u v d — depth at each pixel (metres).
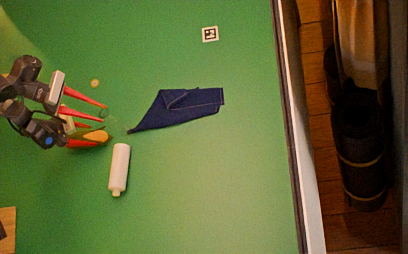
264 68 2.626
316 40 3.403
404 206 2.413
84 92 2.727
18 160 2.687
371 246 3.062
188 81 2.664
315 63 3.368
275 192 2.475
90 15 2.828
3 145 2.718
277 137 2.535
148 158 2.597
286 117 1.867
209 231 2.473
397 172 2.488
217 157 2.552
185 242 2.476
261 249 2.422
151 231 2.510
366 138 2.382
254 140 2.547
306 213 1.779
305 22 3.443
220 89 2.623
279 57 1.926
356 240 3.081
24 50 2.832
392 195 3.113
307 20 3.444
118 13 2.808
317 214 2.214
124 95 2.693
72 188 2.613
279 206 2.457
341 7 1.897
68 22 2.836
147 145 2.614
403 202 2.374
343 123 2.404
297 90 2.133
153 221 2.520
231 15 2.718
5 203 2.642
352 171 2.684
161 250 2.482
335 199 3.152
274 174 2.495
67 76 2.761
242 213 2.472
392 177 2.917
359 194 2.902
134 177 2.584
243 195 2.492
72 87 2.743
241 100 2.603
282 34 1.941
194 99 2.632
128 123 2.654
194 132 2.597
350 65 2.163
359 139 2.381
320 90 3.322
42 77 2.780
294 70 2.131
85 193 2.598
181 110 2.627
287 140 1.846
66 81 2.755
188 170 2.556
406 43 1.453
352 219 3.112
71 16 2.842
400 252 3.033
